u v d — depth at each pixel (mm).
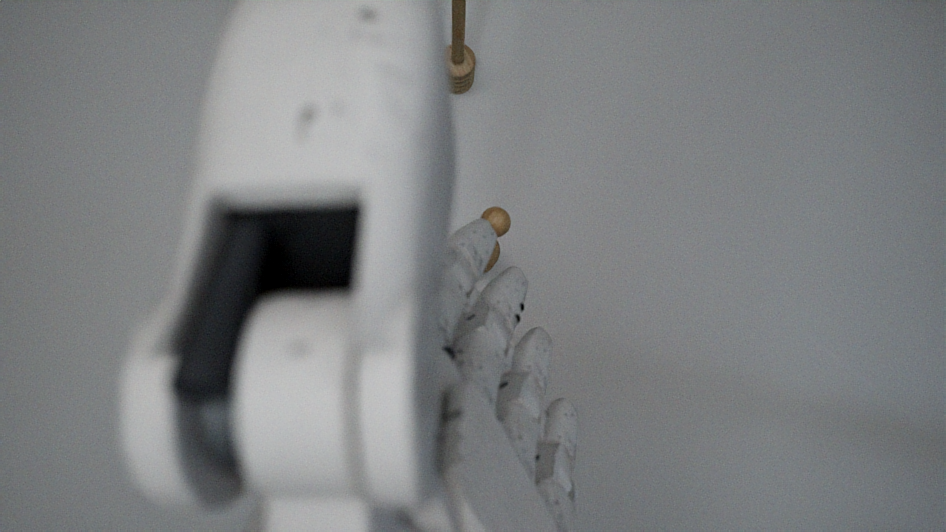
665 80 364
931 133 366
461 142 355
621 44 366
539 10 367
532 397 164
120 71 354
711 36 369
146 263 340
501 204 351
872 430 343
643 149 359
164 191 346
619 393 340
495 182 353
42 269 338
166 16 359
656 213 354
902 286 354
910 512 338
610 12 369
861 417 343
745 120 363
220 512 325
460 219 350
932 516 338
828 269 353
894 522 337
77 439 327
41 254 339
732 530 333
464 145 355
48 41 354
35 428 327
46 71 352
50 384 330
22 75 351
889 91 369
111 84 352
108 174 346
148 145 349
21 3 357
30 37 354
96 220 342
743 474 337
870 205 359
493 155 355
